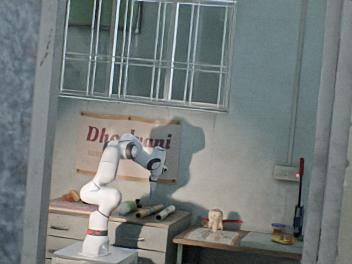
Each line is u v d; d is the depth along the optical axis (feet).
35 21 8.617
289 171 19.786
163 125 20.514
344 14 7.888
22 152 8.698
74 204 19.509
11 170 8.734
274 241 18.271
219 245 18.212
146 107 20.632
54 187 21.252
